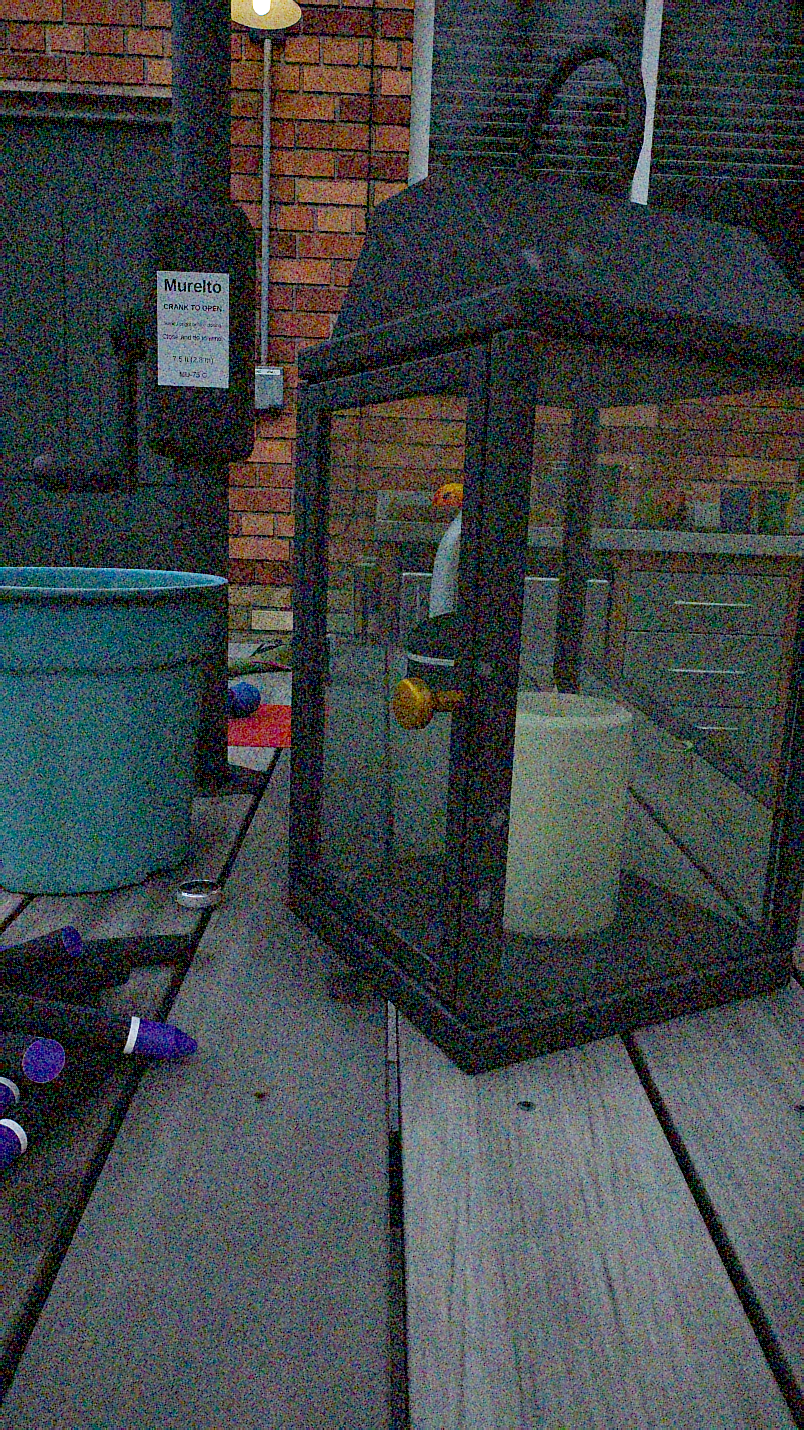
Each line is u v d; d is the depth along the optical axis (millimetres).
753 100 3963
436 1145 316
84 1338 238
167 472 3144
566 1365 235
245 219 632
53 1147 308
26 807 488
